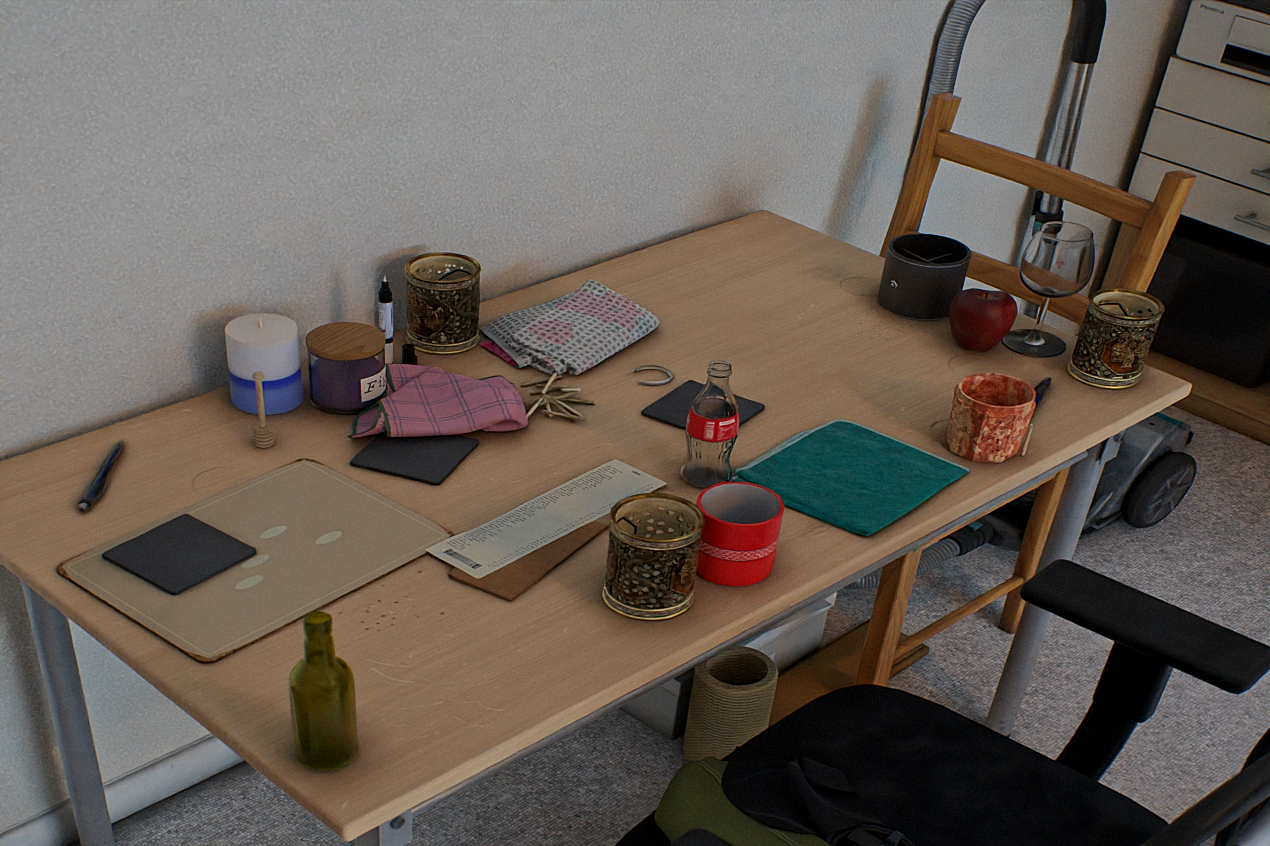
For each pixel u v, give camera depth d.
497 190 2.096
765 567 1.673
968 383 1.900
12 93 1.587
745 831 1.717
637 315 2.083
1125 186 3.243
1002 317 2.064
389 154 1.944
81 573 1.625
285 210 1.887
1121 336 2.009
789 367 2.058
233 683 1.509
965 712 2.550
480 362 2.024
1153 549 2.947
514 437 1.886
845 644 2.635
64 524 1.697
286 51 1.768
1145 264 2.272
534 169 2.119
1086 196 2.313
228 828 2.261
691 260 2.294
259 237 1.884
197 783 2.336
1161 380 2.086
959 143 2.413
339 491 1.769
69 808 2.187
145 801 2.277
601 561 1.698
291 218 1.899
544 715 1.498
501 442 1.875
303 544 1.686
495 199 2.102
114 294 1.795
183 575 1.624
